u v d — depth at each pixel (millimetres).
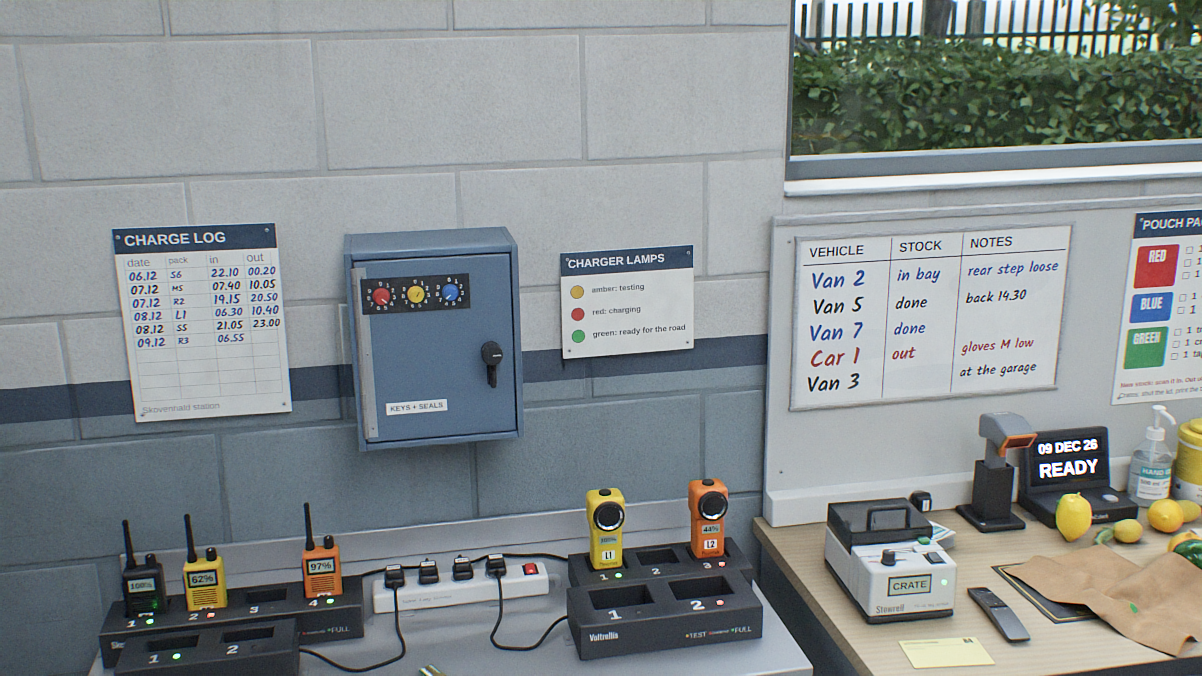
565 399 2109
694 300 2105
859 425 2208
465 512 2132
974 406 2249
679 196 2043
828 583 1979
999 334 2205
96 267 1872
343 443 2044
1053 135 6857
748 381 2175
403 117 1906
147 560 1782
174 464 1992
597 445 2147
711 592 1894
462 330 1858
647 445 2169
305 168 1897
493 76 1917
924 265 2130
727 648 1783
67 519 1981
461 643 1807
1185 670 1753
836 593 1945
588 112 1966
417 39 1876
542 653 1776
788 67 2118
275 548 2039
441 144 1931
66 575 2009
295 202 1908
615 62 1952
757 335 2151
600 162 1997
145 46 1794
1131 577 1908
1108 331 2263
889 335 2157
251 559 2036
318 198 1914
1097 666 1725
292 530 2071
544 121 1955
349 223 1936
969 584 1970
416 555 2099
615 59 1950
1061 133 6949
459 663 1753
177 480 2001
